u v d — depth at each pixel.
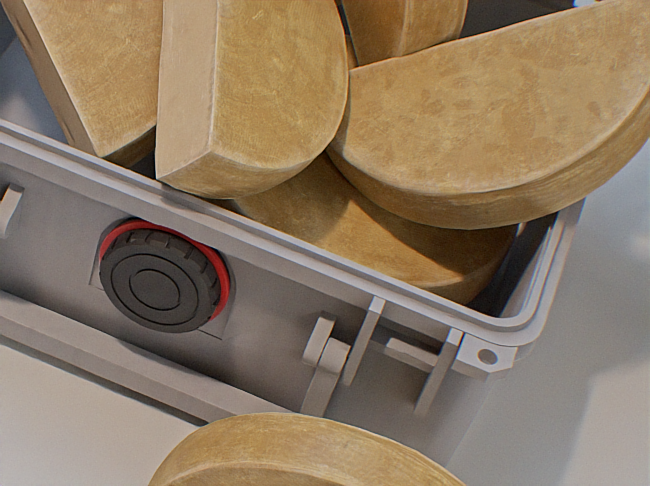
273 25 0.677
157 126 0.658
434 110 0.690
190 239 0.663
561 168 0.660
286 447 0.630
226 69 0.649
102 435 0.702
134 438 0.704
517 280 0.718
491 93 0.685
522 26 0.693
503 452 0.730
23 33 0.708
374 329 0.659
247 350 0.696
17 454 0.690
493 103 0.682
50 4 0.690
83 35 0.687
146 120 0.680
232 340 0.696
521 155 0.667
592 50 0.676
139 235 0.665
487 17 0.784
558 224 0.680
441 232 0.722
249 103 0.652
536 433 0.740
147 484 0.691
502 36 0.695
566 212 0.685
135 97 0.682
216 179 0.644
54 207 0.682
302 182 0.716
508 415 0.744
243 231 0.654
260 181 0.654
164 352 0.715
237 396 0.704
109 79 0.683
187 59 0.660
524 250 0.746
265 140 0.651
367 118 0.699
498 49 0.693
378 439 0.633
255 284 0.670
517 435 0.737
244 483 0.639
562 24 0.687
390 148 0.689
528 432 0.739
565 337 0.778
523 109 0.676
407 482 0.622
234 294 0.680
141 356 0.708
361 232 0.709
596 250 0.816
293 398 0.705
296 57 0.680
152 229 0.666
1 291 0.718
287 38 0.680
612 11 0.681
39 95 0.811
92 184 0.660
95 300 0.709
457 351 0.655
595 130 0.660
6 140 0.664
